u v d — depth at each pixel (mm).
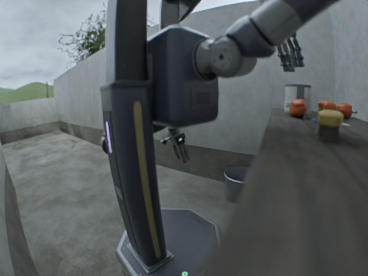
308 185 119
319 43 875
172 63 352
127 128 356
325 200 94
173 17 451
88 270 598
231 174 1396
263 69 1174
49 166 1852
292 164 165
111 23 335
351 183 105
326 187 110
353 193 91
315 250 57
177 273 461
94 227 937
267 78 1174
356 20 433
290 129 346
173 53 346
